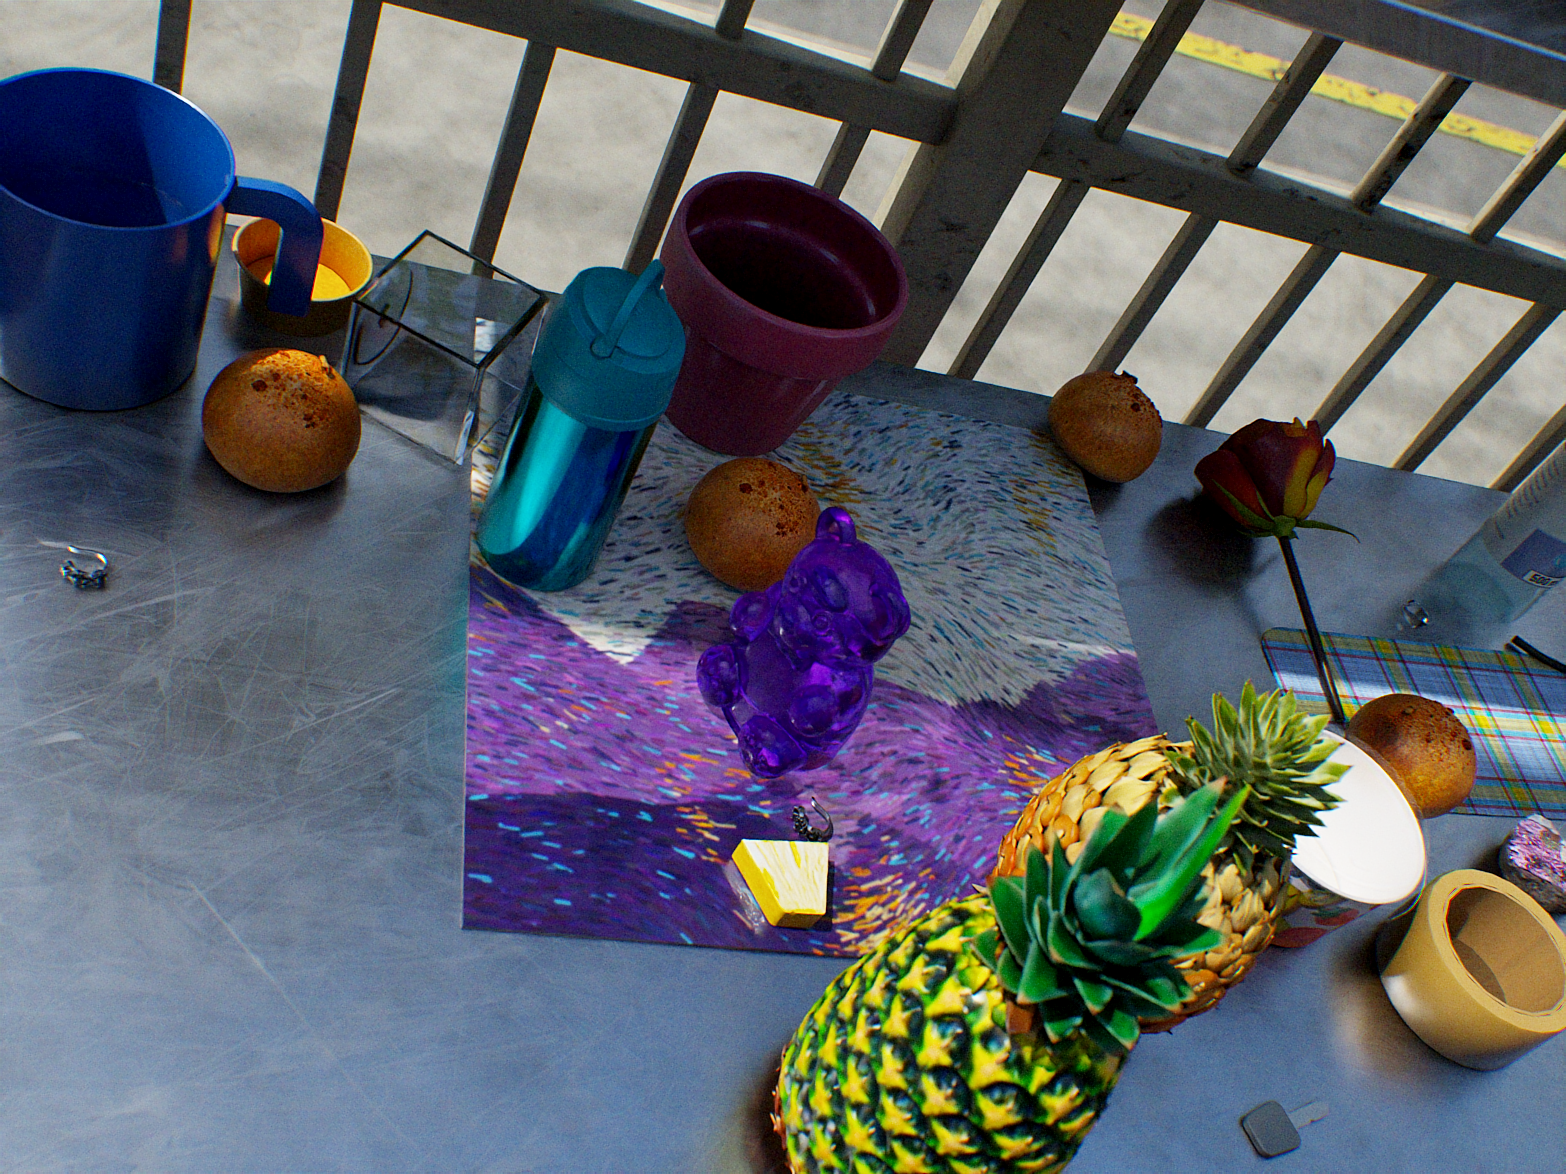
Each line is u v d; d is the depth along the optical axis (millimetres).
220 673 787
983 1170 648
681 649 896
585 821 805
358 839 758
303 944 717
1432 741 989
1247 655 1067
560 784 813
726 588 936
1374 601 1154
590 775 823
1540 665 1174
